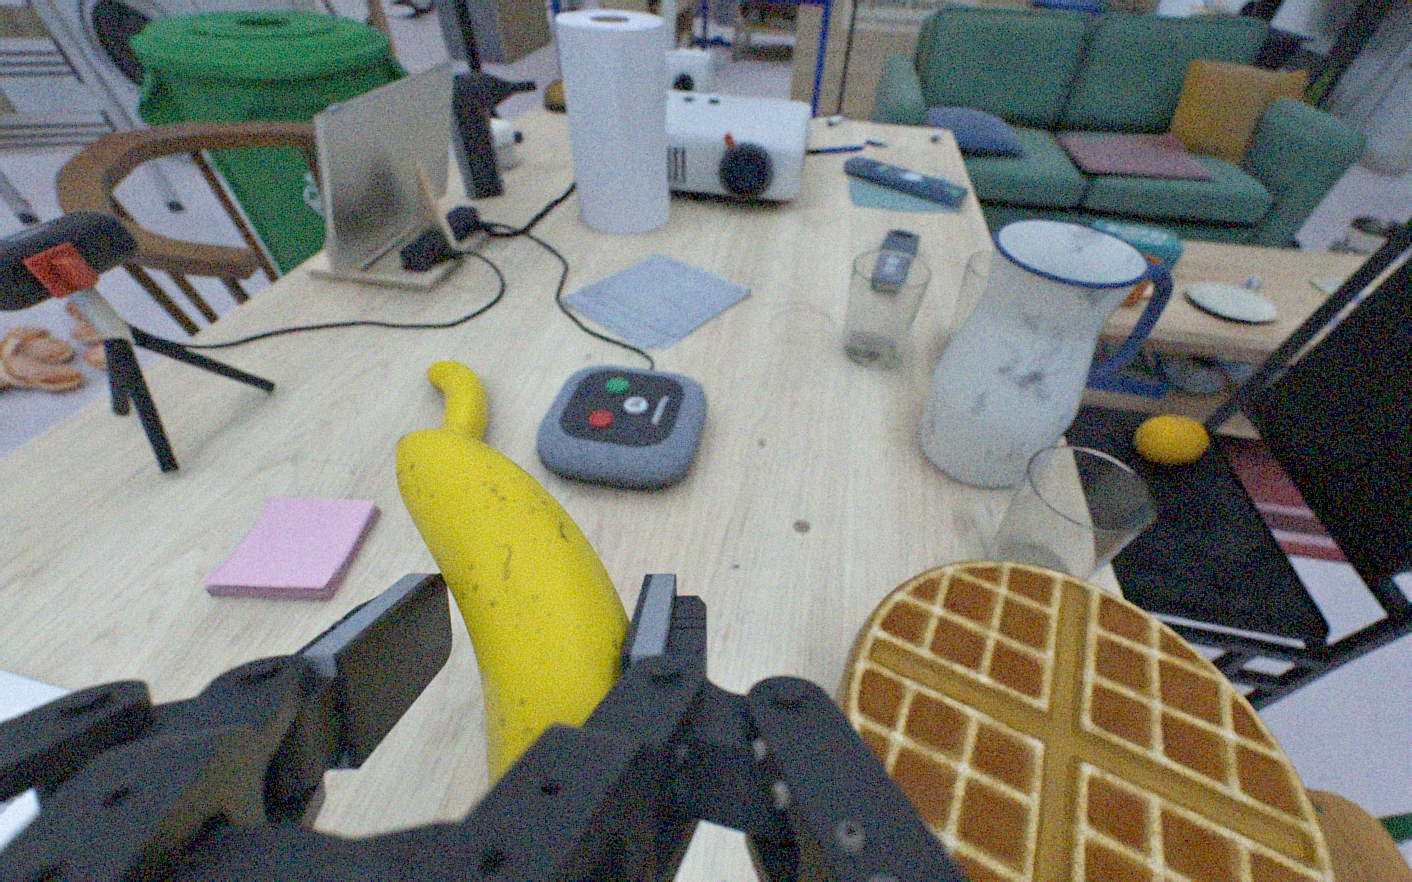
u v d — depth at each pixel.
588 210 0.792
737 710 0.089
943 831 0.211
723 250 0.774
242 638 0.369
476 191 0.852
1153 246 1.433
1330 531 0.756
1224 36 2.085
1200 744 0.239
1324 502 0.766
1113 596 0.285
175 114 1.587
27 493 0.444
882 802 0.065
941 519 0.461
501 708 0.111
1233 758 0.234
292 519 0.423
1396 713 1.130
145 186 2.601
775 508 0.462
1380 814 1.005
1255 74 2.040
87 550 0.411
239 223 1.200
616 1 3.474
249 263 0.875
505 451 0.495
